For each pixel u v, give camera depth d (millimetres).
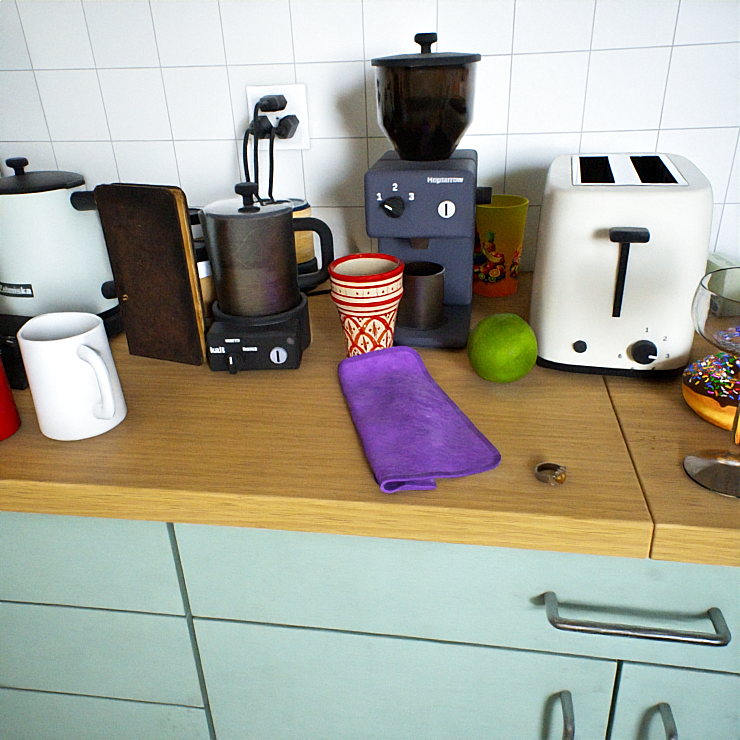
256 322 732
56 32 977
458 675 626
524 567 558
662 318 649
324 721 686
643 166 793
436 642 614
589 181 815
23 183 762
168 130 1013
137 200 694
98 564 636
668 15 851
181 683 695
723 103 884
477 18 884
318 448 597
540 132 932
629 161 756
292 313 747
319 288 989
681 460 560
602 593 557
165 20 946
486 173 967
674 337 658
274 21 924
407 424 606
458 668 622
